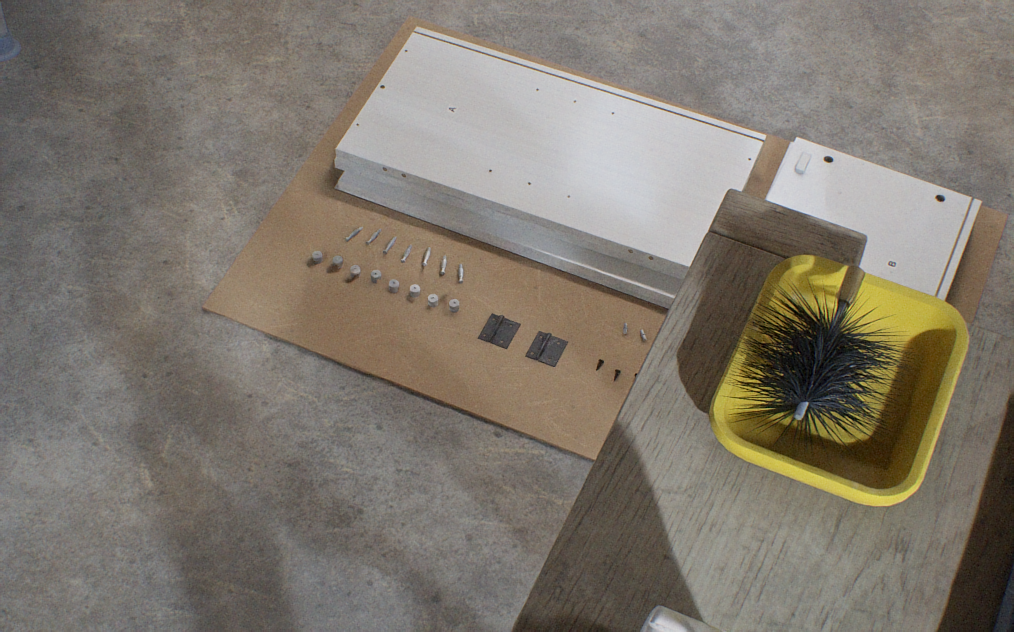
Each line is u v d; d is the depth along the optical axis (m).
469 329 2.388
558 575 0.830
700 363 0.911
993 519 0.854
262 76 2.702
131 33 2.759
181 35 2.758
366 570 2.152
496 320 2.397
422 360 2.353
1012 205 2.563
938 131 2.657
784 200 2.482
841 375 0.836
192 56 2.728
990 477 0.870
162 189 2.548
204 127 2.630
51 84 2.682
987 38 2.794
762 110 2.677
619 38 2.773
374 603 2.124
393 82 2.611
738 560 0.837
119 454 2.253
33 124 2.627
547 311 2.411
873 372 0.905
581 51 2.752
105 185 2.551
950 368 0.877
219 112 2.650
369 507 2.211
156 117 2.641
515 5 2.818
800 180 2.508
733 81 2.716
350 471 2.244
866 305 0.921
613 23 2.795
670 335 0.923
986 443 0.883
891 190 2.499
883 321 0.921
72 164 2.576
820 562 0.837
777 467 0.840
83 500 2.207
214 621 2.103
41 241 2.480
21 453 2.250
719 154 2.530
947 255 2.423
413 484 2.234
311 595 2.129
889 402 0.893
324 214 2.515
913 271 2.403
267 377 2.336
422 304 2.414
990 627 0.792
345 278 2.440
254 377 2.336
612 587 0.826
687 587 0.827
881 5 2.838
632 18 2.804
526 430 2.284
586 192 2.477
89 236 2.488
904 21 2.815
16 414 2.289
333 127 2.627
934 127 2.663
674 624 0.688
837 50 2.767
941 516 0.854
